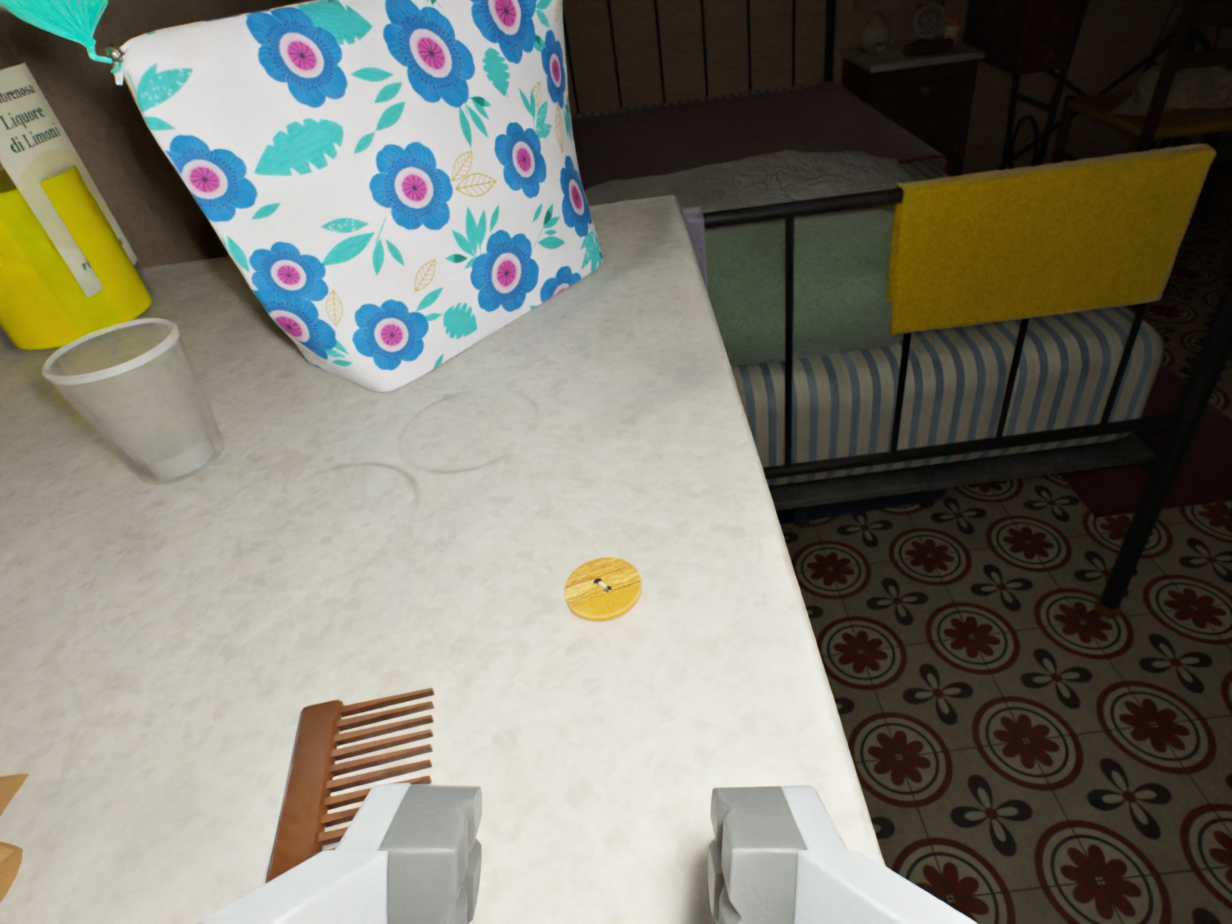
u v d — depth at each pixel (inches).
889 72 87.80
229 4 37.09
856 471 43.30
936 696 46.76
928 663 48.76
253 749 7.85
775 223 38.74
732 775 7.04
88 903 6.74
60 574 10.52
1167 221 32.94
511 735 7.65
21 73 15.24
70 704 8.61
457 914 3.51
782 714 7.50
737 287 36.75
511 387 13.30
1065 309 35.34
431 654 8.62
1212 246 92.27
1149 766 41.74
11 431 14.09
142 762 7.87
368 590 9.58
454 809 3.69
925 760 43.49
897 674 48.36
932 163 69.51
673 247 17.72
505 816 6.96
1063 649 48.43
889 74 87.93
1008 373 39.80
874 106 90.04
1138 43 100.55
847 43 98.04
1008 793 41.41
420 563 9.88
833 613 52.98
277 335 16.25
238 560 10.34
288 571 10.04
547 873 6.50
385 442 12.33
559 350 14.21
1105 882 37.36
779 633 8.32
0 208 14.92
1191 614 49.48
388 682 8.36
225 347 16.06
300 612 9.39
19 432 14.02
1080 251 33.53
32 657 9.28
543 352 14.22
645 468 10.99
